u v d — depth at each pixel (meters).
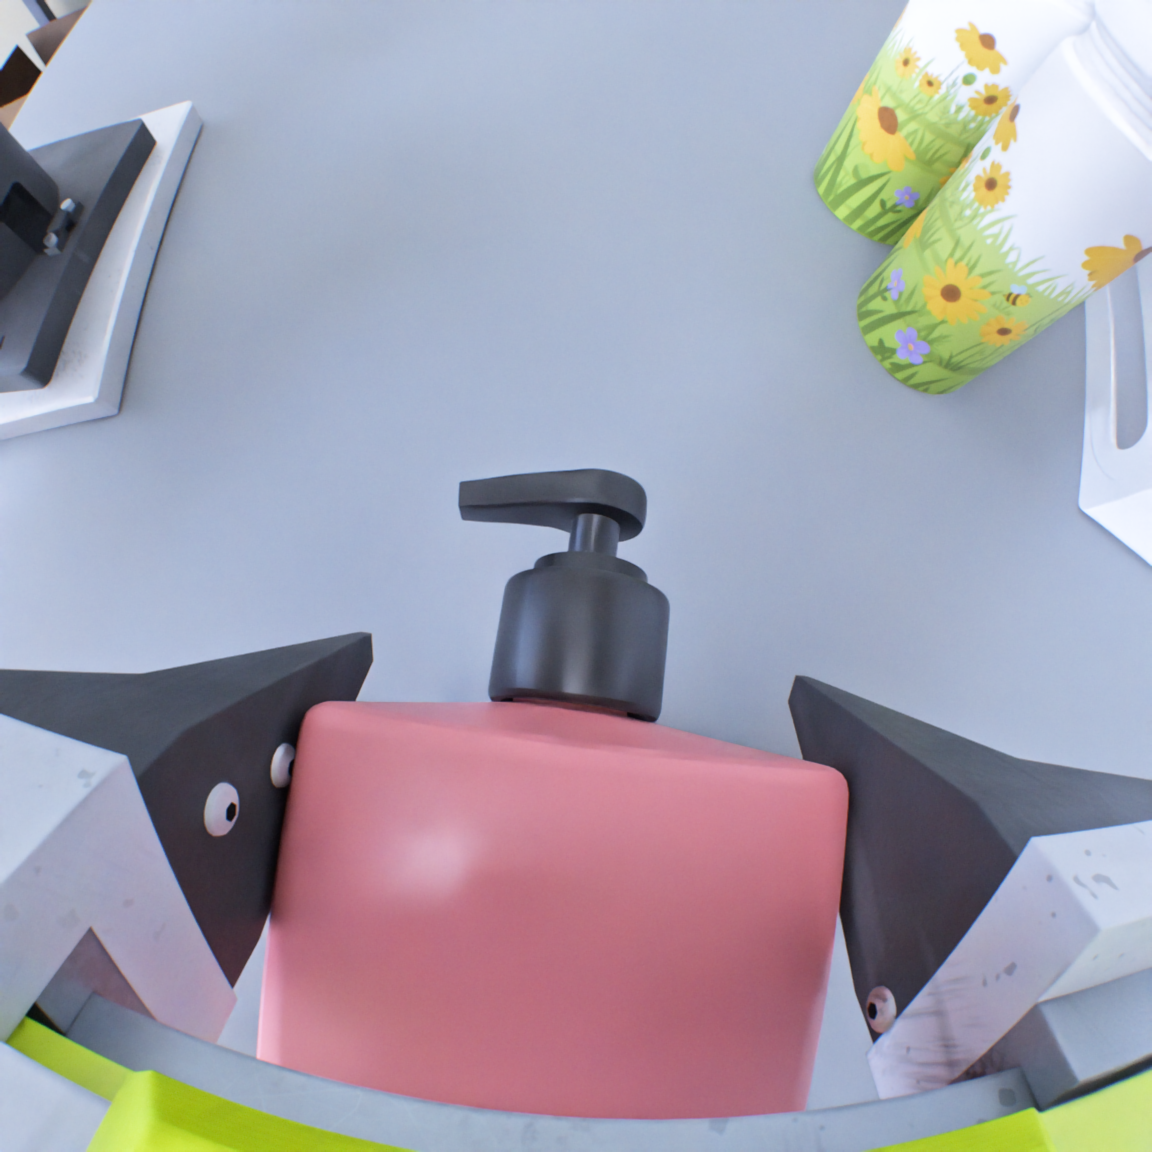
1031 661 0.191
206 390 0.189
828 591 0.190
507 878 0.064
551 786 0.068
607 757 0.070
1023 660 0.191
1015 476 0.203
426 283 0.200
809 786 0.070
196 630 0.176
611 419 0.195
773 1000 0.060
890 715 0.077
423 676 0.178
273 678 0.067
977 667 0.189
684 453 0.194
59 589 0.174
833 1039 0.165
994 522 0.199
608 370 0.198
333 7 0.230
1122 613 0.198
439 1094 0.054
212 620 0.176
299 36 0.224
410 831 0.065
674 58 0.231
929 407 0.205
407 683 0.178
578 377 0.197
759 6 0.247
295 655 0.079
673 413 0.196
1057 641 0.193
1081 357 0.218
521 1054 0.056
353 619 0.180
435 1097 0.053
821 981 0.062
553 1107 0.054
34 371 0.159
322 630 0.178
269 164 0.207
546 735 0.074
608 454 0.193
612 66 0.226
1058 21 0.090
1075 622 0.195
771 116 0.227
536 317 0.199
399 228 0.203
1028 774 0.053
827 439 0.199
